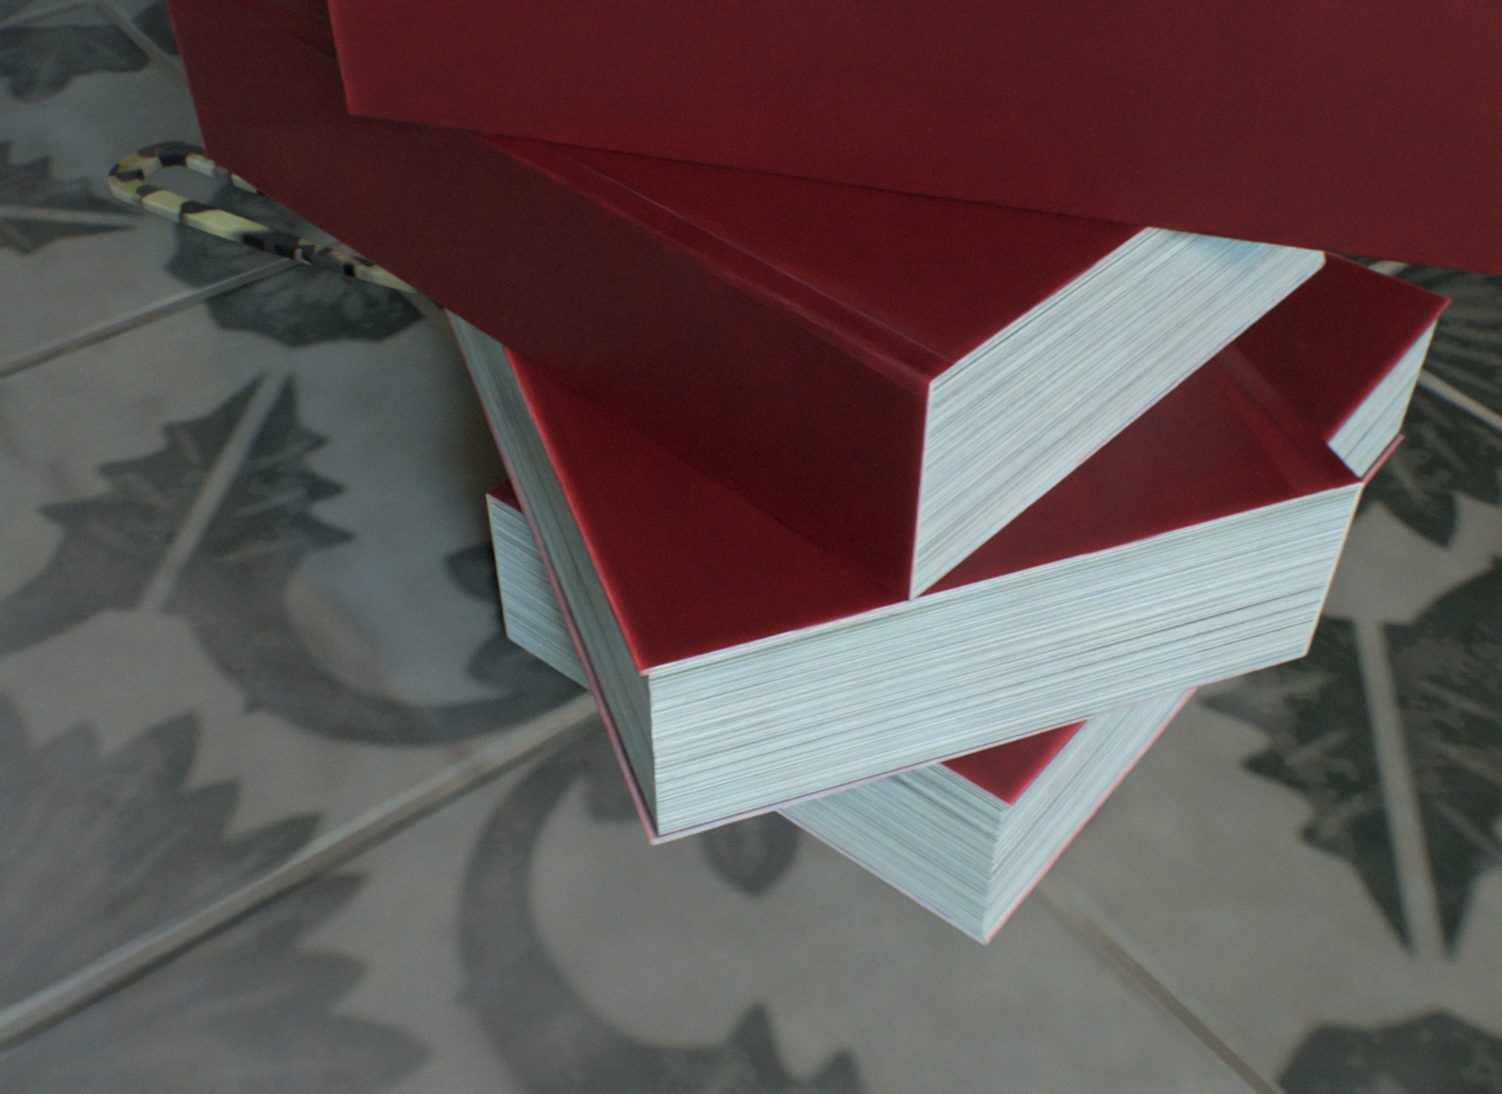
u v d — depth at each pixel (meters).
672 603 0.267
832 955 0.323
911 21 0.251
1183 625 0.299
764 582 0.270
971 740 0.300
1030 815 0.314
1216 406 0.304
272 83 0.325
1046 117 0.256
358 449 0.432
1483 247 0.253
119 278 0.487
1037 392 0.265
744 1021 0.313
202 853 0.340
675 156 0.277
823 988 0.318
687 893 0.334
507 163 0.282
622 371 0.291
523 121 0.280
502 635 0.384
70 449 0.431
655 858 0.340
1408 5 0.231
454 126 0.284
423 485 0.422
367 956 0.322
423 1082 0.303
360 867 0.337
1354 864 0.340
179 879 0.335
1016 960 0.323
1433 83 0.238
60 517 0.412
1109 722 0.331
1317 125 0.246
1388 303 0.405
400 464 0.428
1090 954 0.324
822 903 0.332
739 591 0.269
